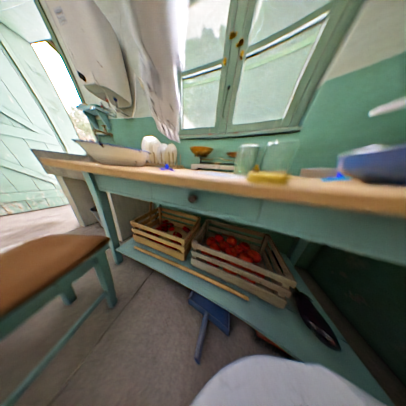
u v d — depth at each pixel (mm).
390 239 234
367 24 537
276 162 735
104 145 460
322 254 792
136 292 653
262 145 734
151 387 428
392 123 572
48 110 1553
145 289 664
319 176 502
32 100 1464
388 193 159
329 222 252
